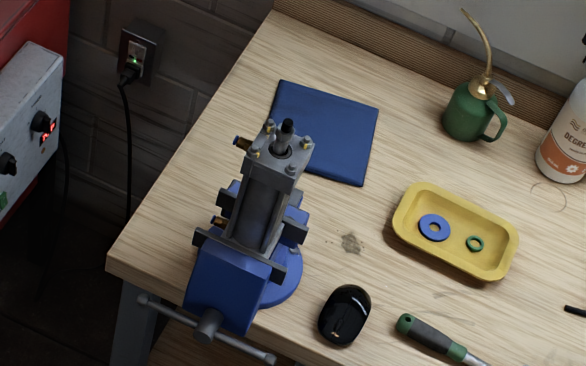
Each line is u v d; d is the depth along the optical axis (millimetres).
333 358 1419
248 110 1664
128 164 2106
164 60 2040
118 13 1998
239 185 1360
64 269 2457
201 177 1561
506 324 1514
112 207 2449
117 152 2297
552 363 1490
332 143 1651
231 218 1279
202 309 1340
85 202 2476
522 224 1639
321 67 1759
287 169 1176
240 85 1694
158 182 1538
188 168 1566
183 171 1561
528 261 1595
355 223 1570
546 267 1596
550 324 1531
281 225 1338
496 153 1722
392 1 1709
